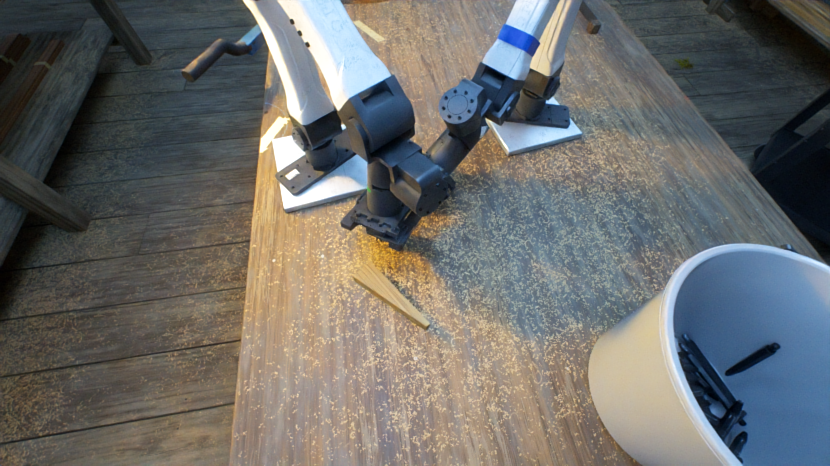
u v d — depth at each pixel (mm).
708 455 321
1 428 1164
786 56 2441
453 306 598
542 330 582
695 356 531
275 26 458
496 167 764
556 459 488
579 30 1058
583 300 611
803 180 1592
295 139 643
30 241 1523
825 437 406
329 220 680
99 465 1121
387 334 570
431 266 636
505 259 648
